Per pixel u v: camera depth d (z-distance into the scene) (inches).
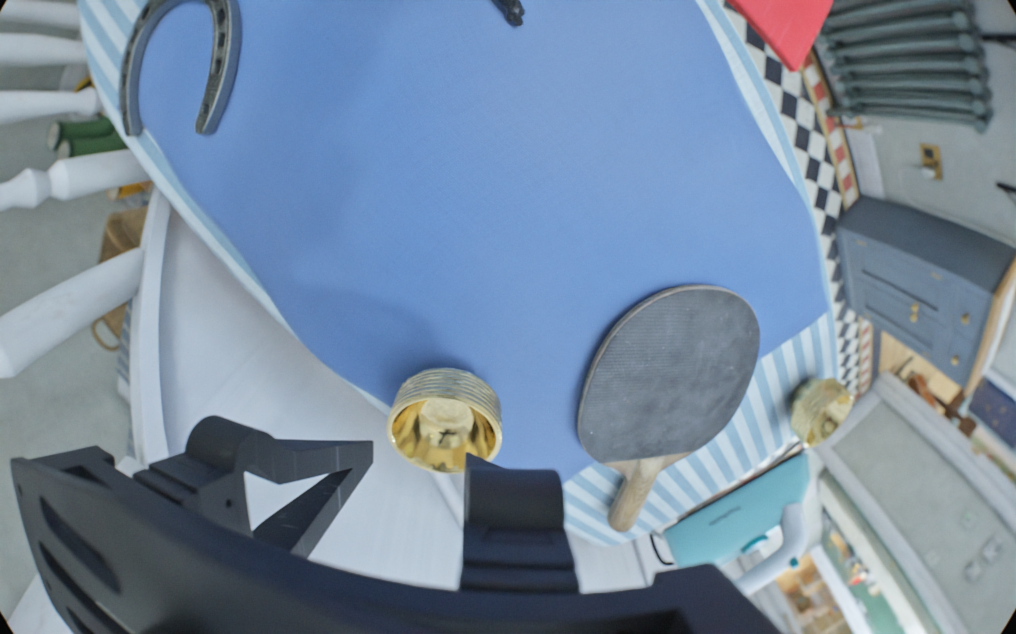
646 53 5.71
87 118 24.18
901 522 36.91
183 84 4.98
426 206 7.07
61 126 16.64
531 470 2.65
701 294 7.74
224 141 5.89
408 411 7.87
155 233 6.14
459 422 8.54
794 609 181.24
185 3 3.98
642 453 10.00
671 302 7.78
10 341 2.08
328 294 7.82
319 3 4.81
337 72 5.59
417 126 6.31
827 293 8.55
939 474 34.56
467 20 5.35
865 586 78.69
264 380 7.83
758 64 31.75
